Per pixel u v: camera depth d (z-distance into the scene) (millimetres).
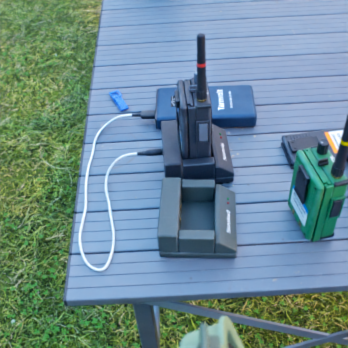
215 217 599
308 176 552
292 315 1319
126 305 1363
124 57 893
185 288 575
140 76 852
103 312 1347
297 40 904
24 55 2215
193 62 872
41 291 1405
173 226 578
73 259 609
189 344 345
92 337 1305
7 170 1723
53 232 1543
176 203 601
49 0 2531
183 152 652
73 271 597
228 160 677
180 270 591
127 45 919
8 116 1934
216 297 575
